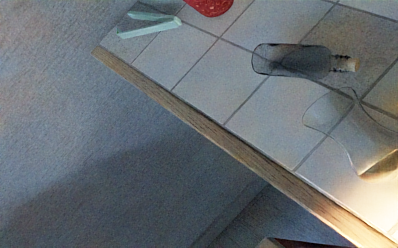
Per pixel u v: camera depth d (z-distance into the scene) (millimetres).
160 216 1045
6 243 755
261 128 395
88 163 763
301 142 367
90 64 632
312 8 426
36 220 768
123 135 776
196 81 467
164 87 491
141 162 860
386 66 356
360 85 361
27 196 717
